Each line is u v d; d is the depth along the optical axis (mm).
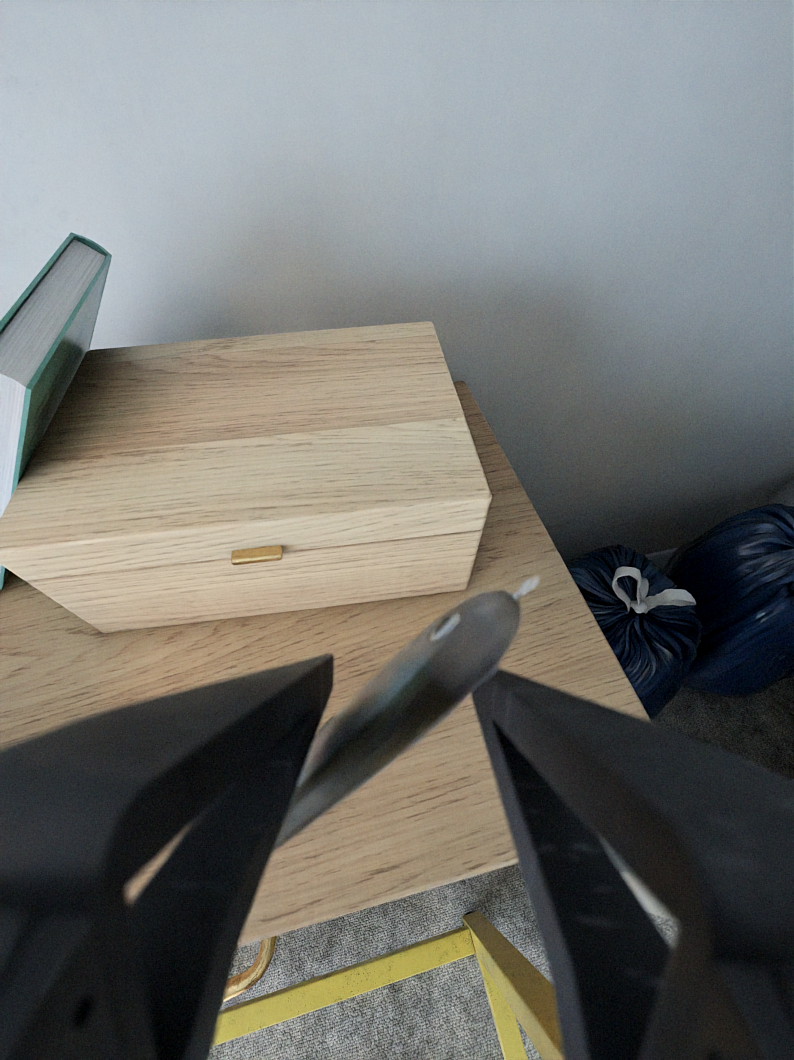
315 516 252
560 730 63
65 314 267
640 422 735
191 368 341
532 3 317
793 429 862
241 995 800
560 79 355
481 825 262
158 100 314
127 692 313
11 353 230
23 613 351
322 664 104
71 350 294
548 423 685
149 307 422
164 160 340
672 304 558
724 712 1072
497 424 661
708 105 393
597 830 53
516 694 81
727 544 872
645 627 762
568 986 59
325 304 458
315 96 331
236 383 329
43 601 357
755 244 516
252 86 319
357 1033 769
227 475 272
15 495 266
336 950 833
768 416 807
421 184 392
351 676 316
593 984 58
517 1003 450
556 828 75
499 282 482
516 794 80
